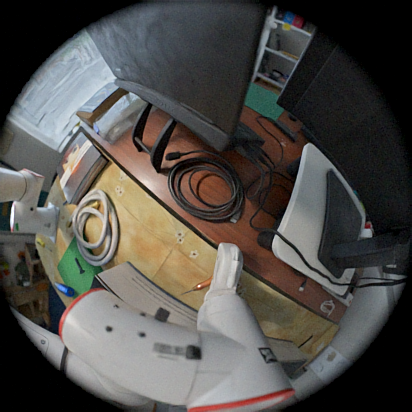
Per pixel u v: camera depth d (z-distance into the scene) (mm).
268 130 346
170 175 294
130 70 100
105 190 319
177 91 101
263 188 312
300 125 362
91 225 302
